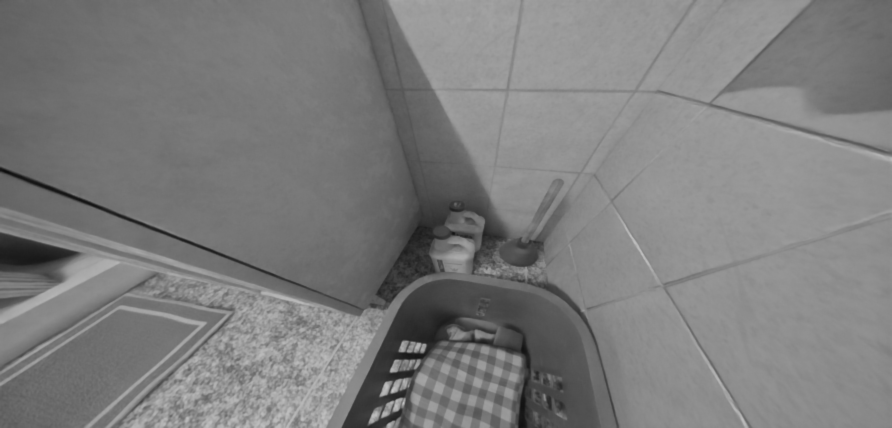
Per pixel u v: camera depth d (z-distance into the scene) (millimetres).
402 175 525
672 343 211
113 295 592
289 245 257
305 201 267
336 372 450
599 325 334
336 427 228
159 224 152
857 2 135
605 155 415
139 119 135
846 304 117
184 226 165
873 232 114
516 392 351
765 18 186
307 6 223
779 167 157
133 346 491
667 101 284
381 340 297
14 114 101
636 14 251
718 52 224
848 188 124
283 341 501
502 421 321
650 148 298
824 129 138
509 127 404
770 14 183
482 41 301
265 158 212
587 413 246
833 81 139
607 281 336
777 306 144
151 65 136
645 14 249
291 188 246
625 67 294
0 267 648
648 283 255
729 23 218
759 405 143
